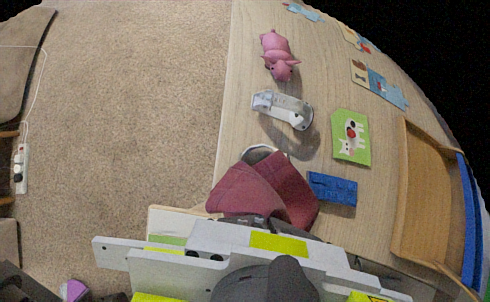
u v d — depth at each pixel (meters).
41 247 1.422
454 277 0.190
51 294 0.078
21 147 1.149
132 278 0.147
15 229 1.351
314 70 0.211
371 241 0.289
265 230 0.150
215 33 0.719
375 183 0.255
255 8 0.171
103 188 1.189
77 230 1.317
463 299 0.247
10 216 1.399
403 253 0.260
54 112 1.067
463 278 0.168
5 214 1.404
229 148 0.299
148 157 1.077
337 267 0.128
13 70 0.801
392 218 0.265
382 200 0.261
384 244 0.283
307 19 0.152
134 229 1.236
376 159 0.240
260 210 0.202
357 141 0.236
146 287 0.149
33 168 1.232
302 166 0.282
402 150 0.207
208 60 0.806
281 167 0.257
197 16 0.675
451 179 0.178
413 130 0.184
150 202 1.163
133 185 1.148
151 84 0.918
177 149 1.032
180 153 1.036
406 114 0.180
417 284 0.346
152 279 0.144
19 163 1.200
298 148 0.273
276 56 0.187
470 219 0.134
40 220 1.352
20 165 1.183
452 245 0.214
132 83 0.931
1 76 0.757
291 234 0.161
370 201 0.268
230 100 0.269
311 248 0.140
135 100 0.969
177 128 0.990
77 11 0.700
